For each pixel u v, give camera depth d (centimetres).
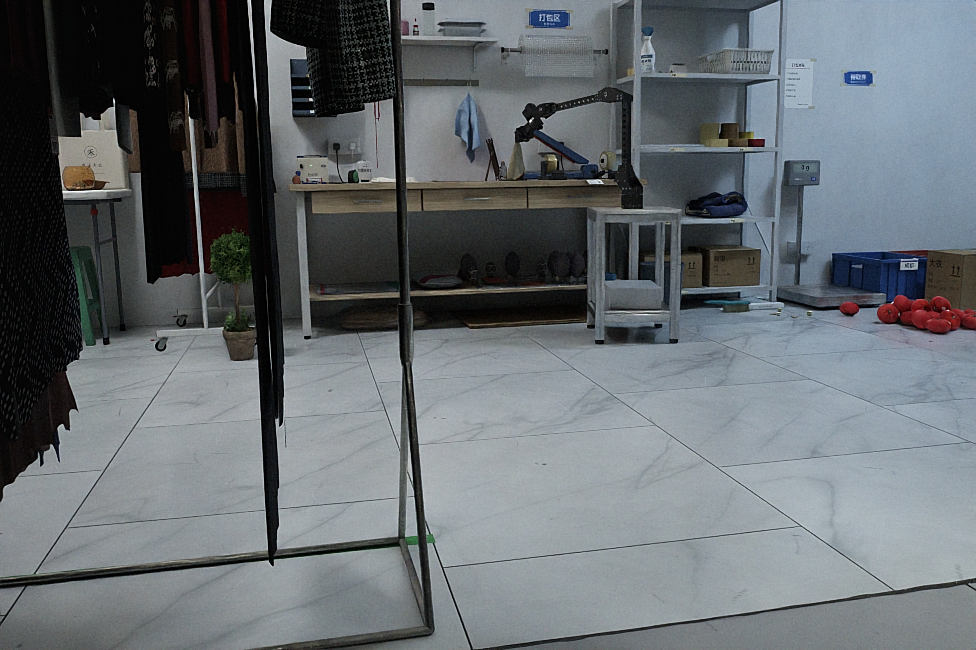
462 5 469.6
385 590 159.6
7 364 120.6
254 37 122.2
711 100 510.7
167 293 460.6
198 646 140.9
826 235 543.0
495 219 493.8
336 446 246.7
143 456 239.8
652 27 462.4
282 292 474.0
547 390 307.9
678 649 138.1
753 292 538.2
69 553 177.0
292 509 199.7
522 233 498.7
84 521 193.8
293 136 461.5
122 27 115.6
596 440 248.7
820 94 525.8
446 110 477.2
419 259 487.9
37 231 139.5
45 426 146.8
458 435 255.6
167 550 178.1
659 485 211.8
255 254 122.6
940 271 484.2
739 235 529.5
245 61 128.1
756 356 359.8
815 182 521.3
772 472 219.6
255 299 125.3
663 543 178.3
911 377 318.7
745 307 475.9
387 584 162.0
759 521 188.7
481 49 475.8
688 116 509.2
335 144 461.1
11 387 121.6
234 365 357.4
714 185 520.3
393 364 354.9
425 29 467.4
